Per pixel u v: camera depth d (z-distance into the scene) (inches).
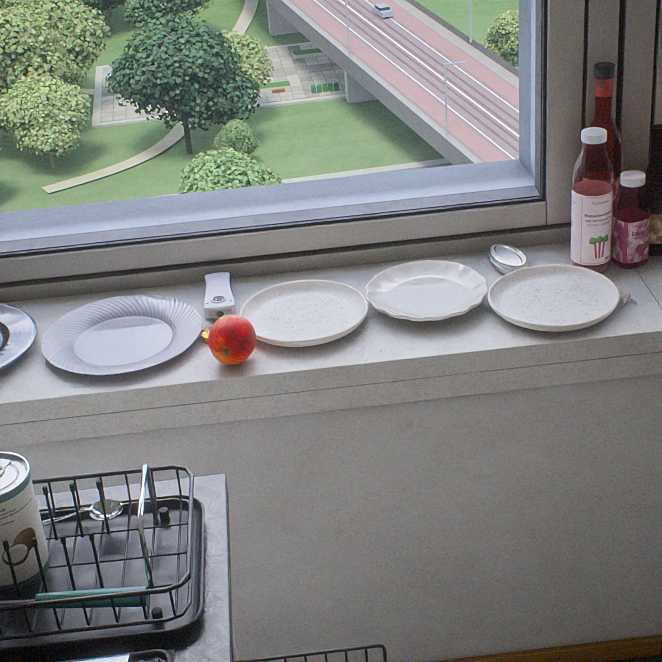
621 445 82.69
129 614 46.52
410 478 82.49
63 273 87.10
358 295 83.06
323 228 87.19
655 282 83.16
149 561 46.02
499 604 88.41
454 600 87.87
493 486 83.39
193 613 46.28
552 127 85.07
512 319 78.61
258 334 79.27
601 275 82.67
